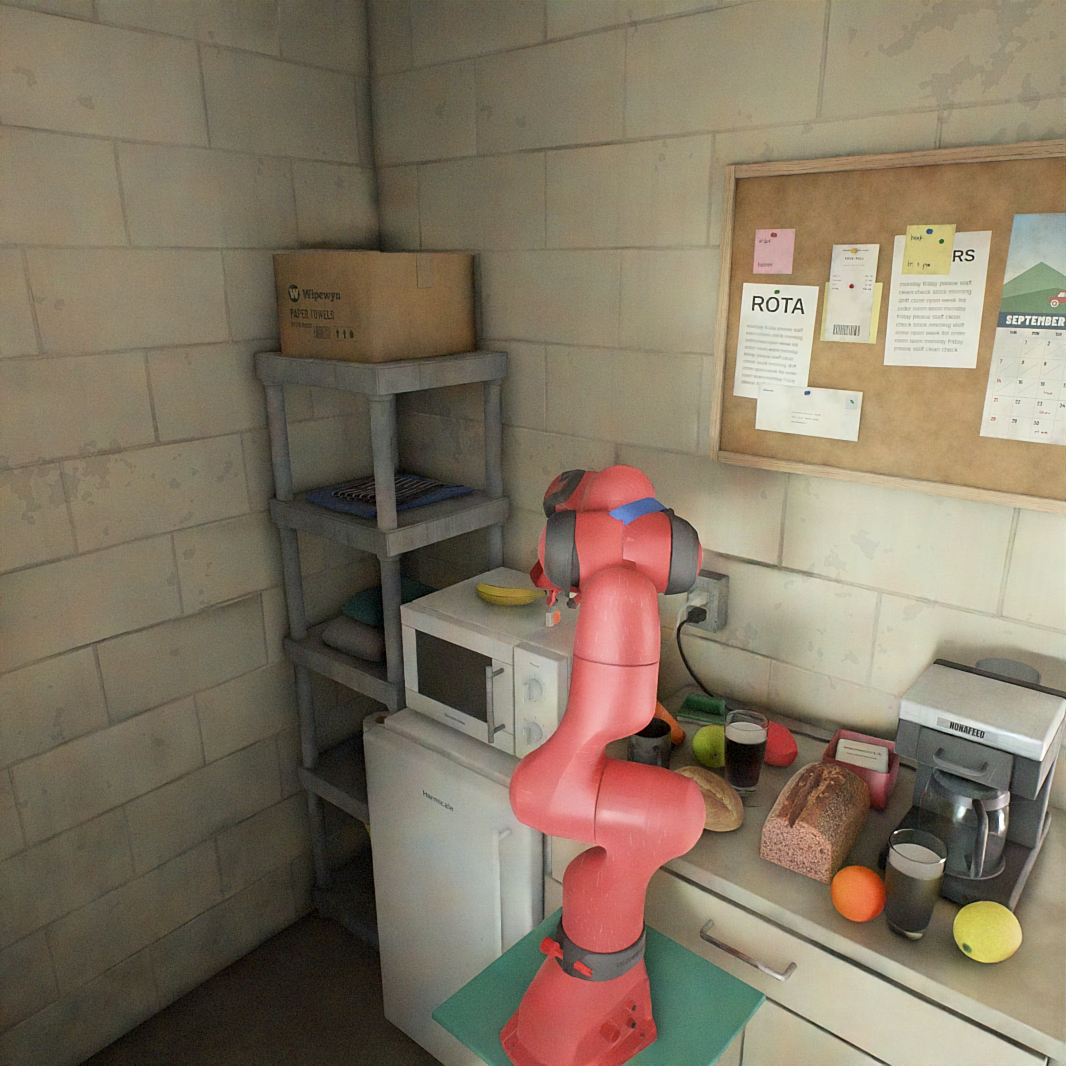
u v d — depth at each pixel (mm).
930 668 1335
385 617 1931
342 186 2113
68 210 1654
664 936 1338
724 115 1573
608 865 1088
